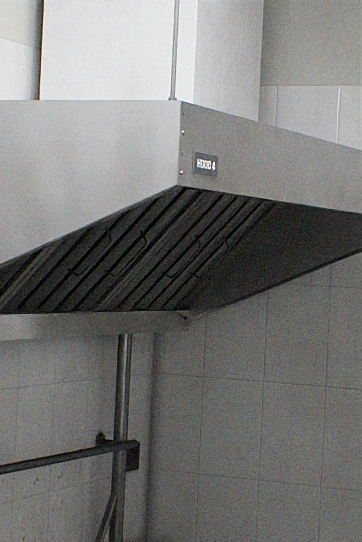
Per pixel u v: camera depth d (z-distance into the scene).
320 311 4.645
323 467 4.634
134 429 4.762
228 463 4.761
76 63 4.011
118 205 2.803
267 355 4.713
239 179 3.020
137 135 2.789
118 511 4.506
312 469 4.649
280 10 4.710
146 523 4.874
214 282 4.570
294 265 4.467
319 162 3.442
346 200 3.627
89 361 4.469
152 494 4.866
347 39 4.621
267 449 4.709
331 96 4.640
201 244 4.139
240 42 4.141
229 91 4.087
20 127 2.889
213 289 4.571
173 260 4.178
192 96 3.875
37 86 4.124
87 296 3.969
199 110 2.830
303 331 4.666
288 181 3.269
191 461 4.813
